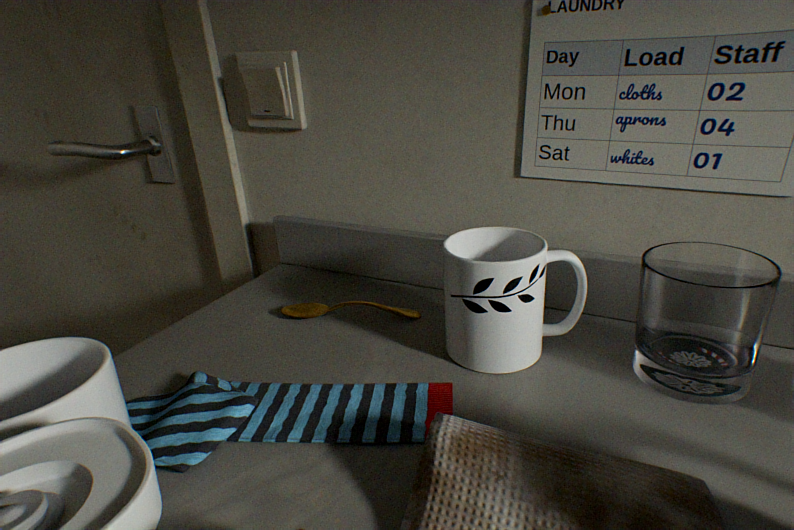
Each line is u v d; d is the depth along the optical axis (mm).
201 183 700
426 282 579
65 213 882
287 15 567
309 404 402
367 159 588
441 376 430
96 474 208
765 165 425
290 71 580
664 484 295
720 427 365
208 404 388
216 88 632
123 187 794
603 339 470
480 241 466
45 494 208
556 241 525
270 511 318
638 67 438
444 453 304
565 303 515
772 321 441
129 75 703
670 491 290
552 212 516
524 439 321
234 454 363
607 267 484
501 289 399
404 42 520
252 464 354
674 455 343
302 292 588
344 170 607
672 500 283
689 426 367
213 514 319
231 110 648
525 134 497
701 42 414
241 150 665
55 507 203
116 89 724
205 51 618
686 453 344
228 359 472
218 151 666
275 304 565
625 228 492
